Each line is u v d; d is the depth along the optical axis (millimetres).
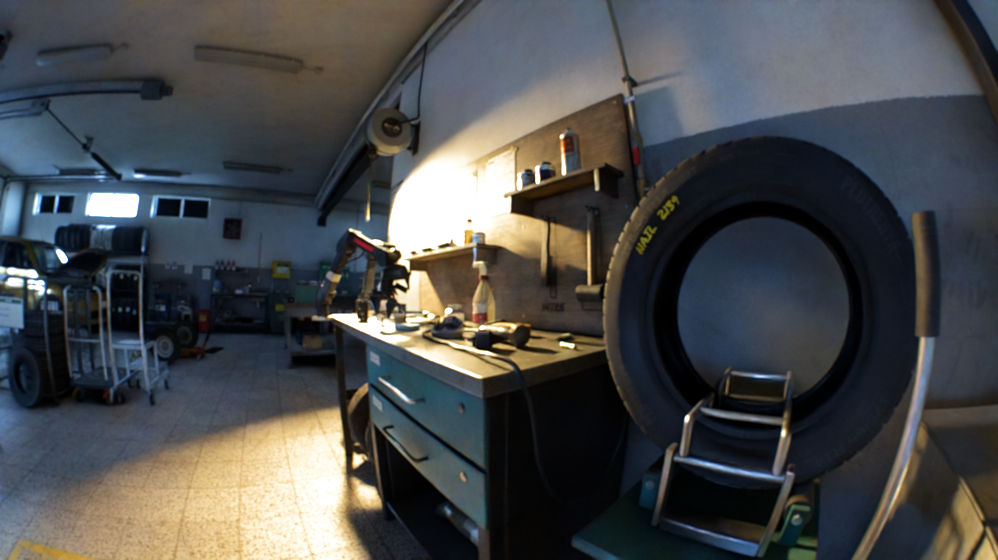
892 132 320
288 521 925
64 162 1880
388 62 2733
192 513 708
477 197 1591
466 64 1818
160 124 2567
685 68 785
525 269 1308
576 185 1075
